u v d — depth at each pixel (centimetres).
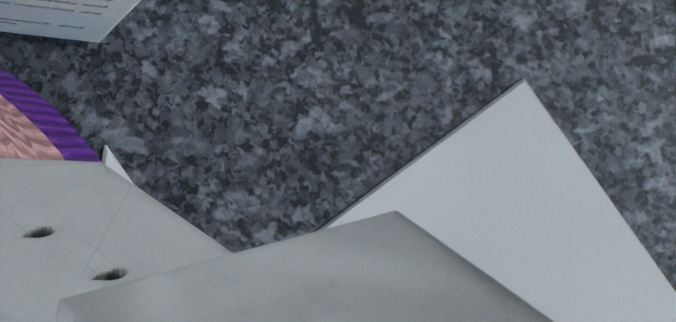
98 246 11.3
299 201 32.1
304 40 32.4
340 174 32.2
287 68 32.3
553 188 32.6
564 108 32.9
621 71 33.2
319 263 8.2
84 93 31.8
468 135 32.5
